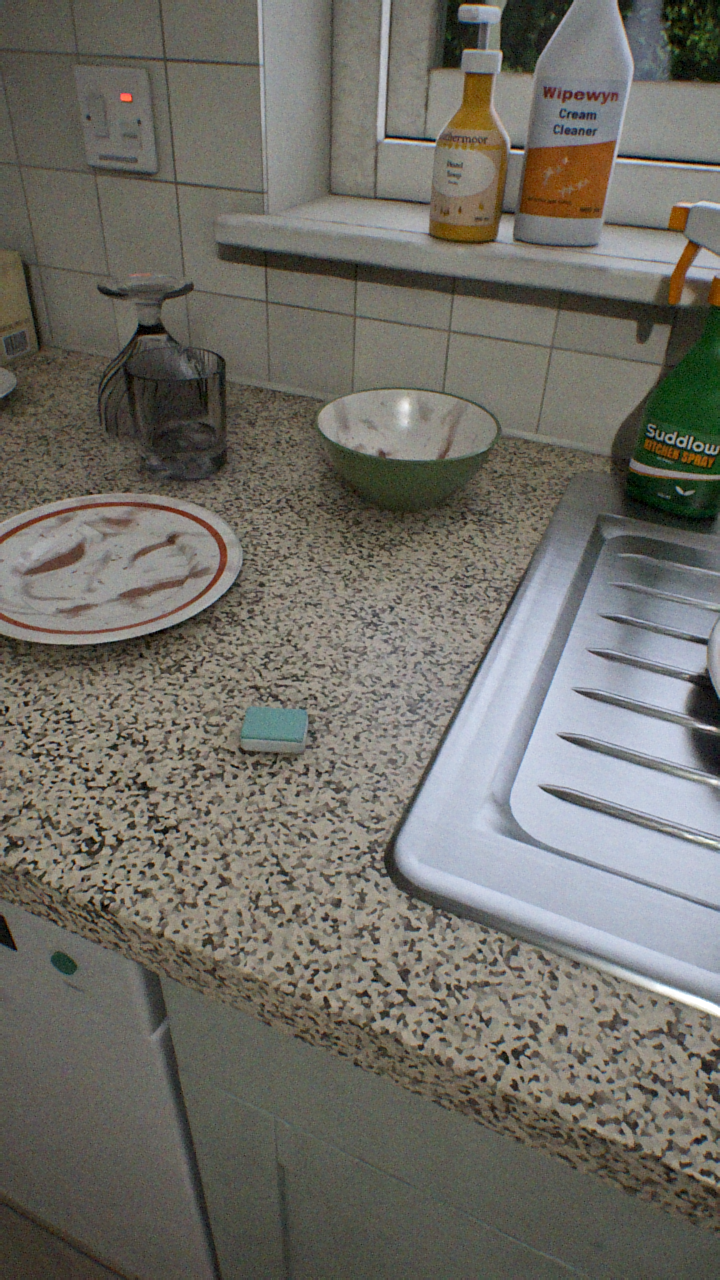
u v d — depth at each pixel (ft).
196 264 2.783
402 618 1.814
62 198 2.857
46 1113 2.209
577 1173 1.188
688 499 2.172
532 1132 1.043
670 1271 1.237
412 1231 1.586
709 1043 1.067
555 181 2.245
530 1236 1.374
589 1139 0.995
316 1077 1.376
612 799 1.425
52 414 2.672
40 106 2.703
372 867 1.275
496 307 2.453
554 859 1.286
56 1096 2.078
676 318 2.270
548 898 1.227
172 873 1.254
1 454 2.420
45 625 1.673
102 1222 2.672
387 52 2.689
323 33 2.629
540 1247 1.382
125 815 1.343
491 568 1.993
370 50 2.649
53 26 2.540
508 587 1.928
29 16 2.554
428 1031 1.069
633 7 36.263
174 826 1.327
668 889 1.263
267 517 2.164
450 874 1.257
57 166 2.797
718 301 1.935
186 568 1.917
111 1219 2.593
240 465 2.411
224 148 2.528
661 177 2.513
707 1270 1.188
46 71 2.629
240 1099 1.582
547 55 2.114
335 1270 2.014
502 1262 1.487
